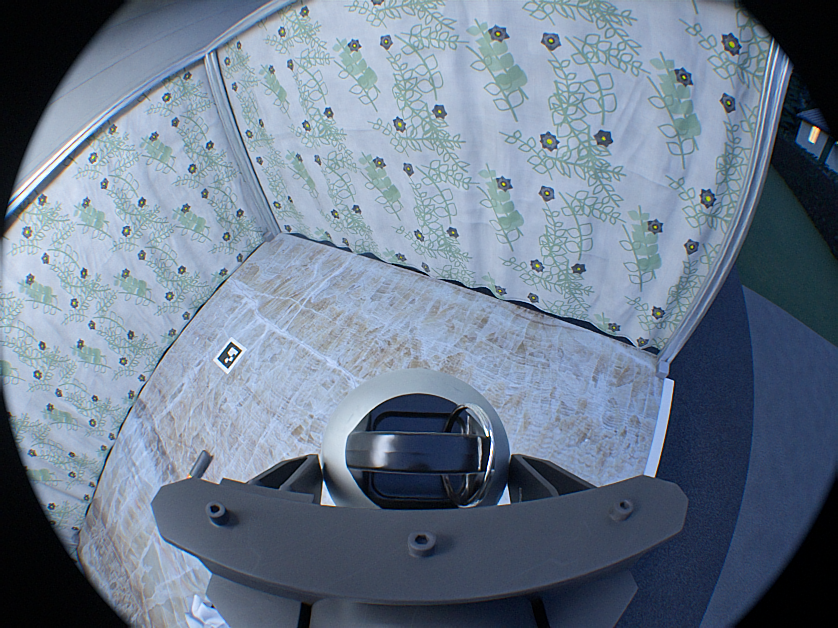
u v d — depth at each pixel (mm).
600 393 617
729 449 1039
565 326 733
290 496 56
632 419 567
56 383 365
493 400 645
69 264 394
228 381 736
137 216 610
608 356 667
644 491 51
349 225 894
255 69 576
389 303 837
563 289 687
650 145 369
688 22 159
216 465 588
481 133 523
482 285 833
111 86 314
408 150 609
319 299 876
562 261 634
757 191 249
